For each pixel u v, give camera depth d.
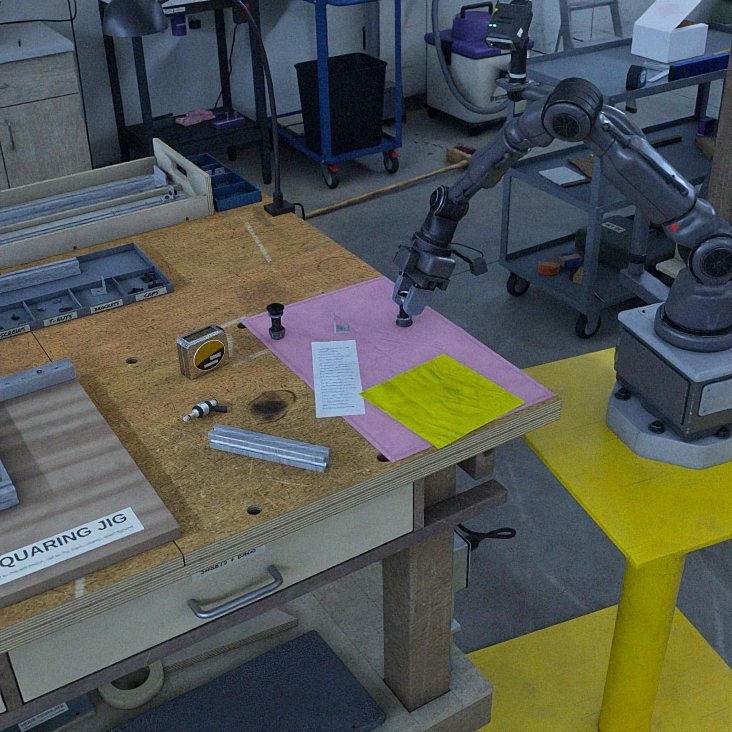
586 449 1.562
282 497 1.302
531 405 1.467
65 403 1.468
